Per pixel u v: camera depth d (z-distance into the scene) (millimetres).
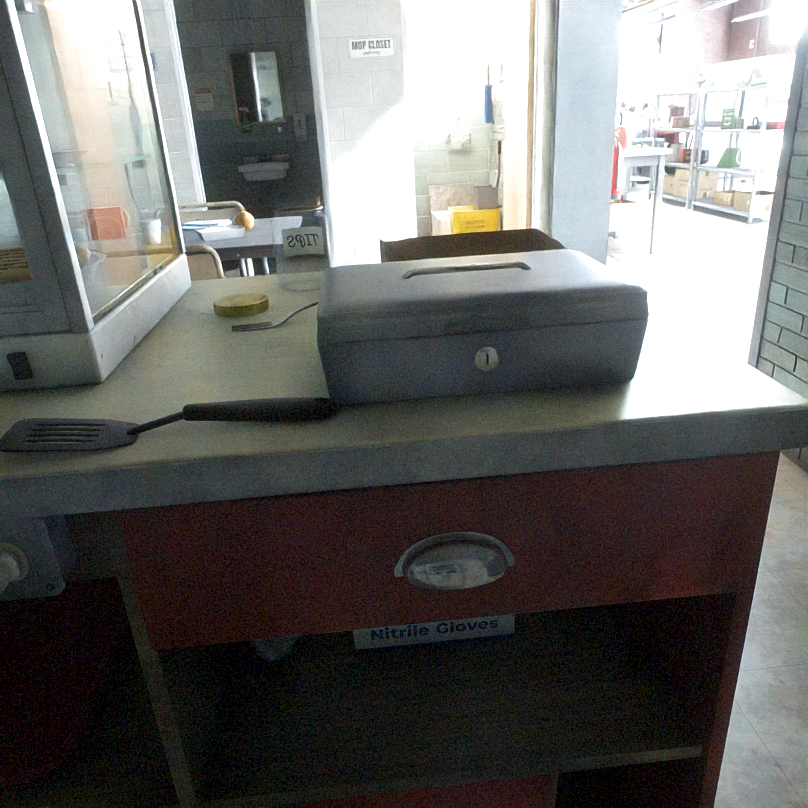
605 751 722
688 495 559
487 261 666
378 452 505
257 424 545
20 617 964
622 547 575
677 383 574
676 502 561
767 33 26814
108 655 857
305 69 6128
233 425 546
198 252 2401
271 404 537
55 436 526
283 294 959
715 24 29157
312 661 867
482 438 507
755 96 6984
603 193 4606
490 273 616
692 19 29006
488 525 555
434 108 6343
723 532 577
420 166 6537
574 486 547
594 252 4762
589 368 570
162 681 615
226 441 519
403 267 662
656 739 732
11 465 501
